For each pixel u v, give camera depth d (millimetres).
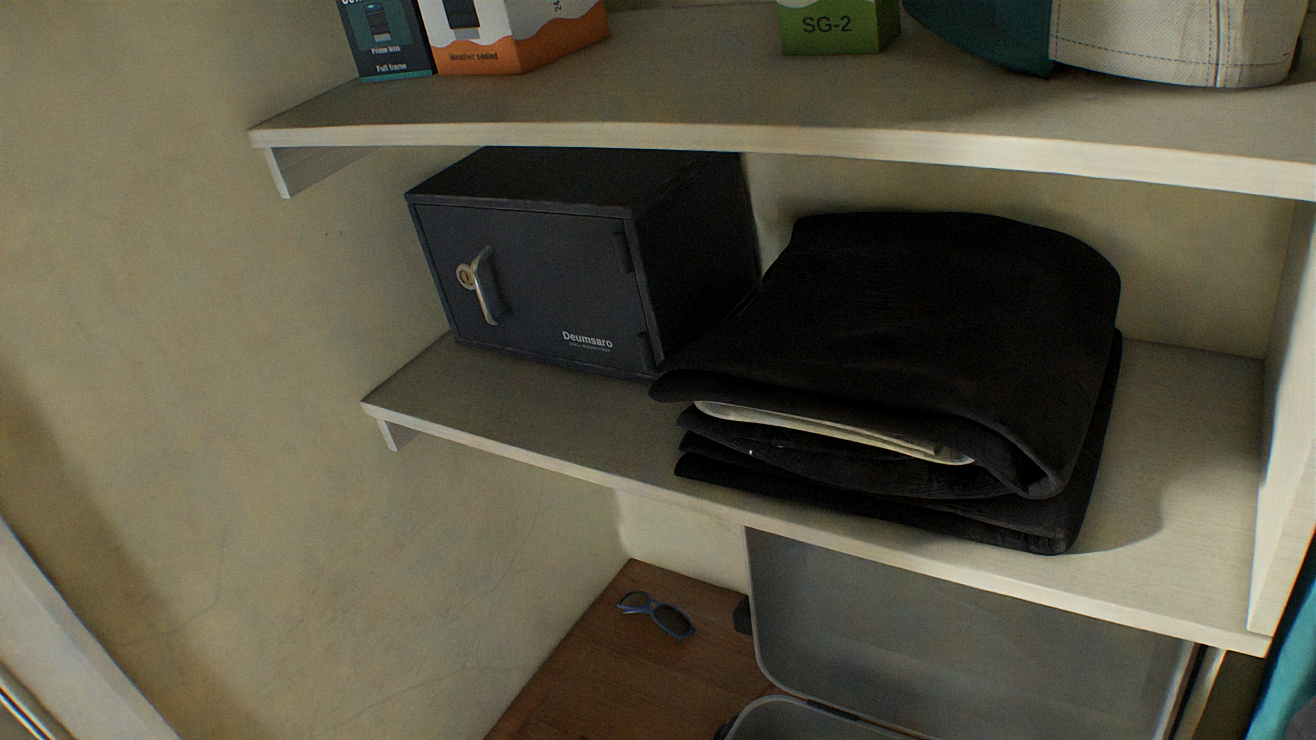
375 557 1031
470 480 1156
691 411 794
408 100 734
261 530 884
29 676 663
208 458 817
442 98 712
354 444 978
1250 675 967
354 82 864
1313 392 450
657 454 800
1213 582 565
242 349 833
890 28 611
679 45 715
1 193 604
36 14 597
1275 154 370
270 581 902
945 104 486
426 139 661
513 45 711
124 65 673
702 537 1386
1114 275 753
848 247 836
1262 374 736
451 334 1064
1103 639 897
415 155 982
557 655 1369
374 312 973
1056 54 486
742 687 1261
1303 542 468
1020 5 497
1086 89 477
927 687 1053
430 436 1081
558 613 1377
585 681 1317
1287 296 640
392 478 1037
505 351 992
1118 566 596
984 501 649
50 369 666
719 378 703
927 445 623
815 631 1136
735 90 573
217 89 756
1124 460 683
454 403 932
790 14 608
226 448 834
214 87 753
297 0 807
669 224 830
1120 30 449
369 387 984
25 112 608
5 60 584
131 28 670
